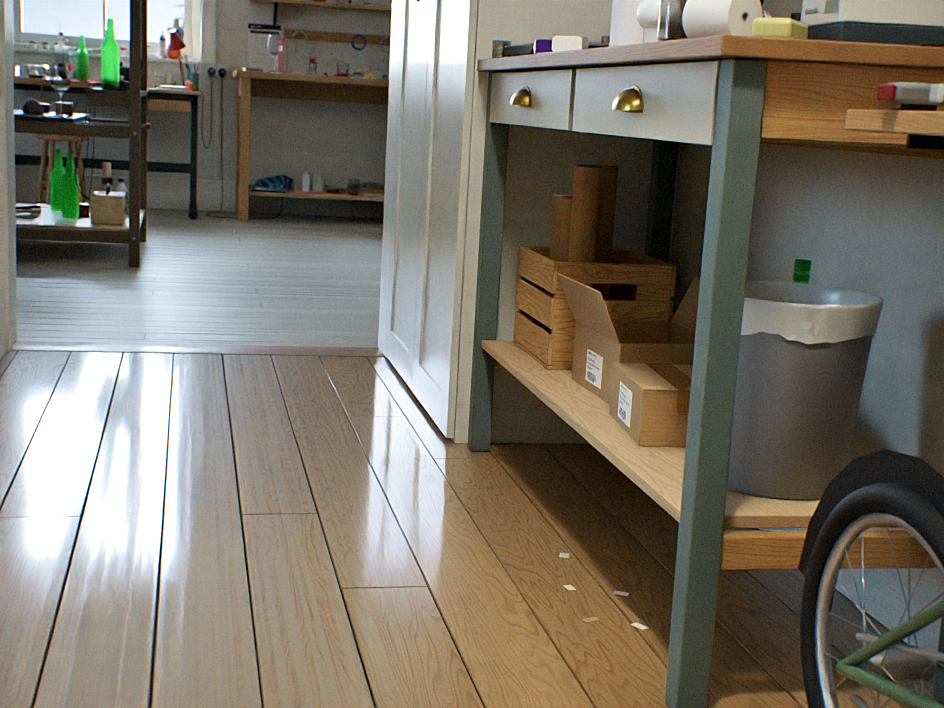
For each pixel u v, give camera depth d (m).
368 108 8.988
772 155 2.666
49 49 8.648
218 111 8.800
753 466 1.898
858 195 2.324
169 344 4.175
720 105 1.682
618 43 2.089
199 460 2.908
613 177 2.912
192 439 3.078
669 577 2.340
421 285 3.543
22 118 5.756
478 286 3.052
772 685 1.922
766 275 2.681
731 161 1.668
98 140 8.688
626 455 2.093
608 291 2.972
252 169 8.912
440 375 3.299
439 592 2.205
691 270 3.076
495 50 2.922
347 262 6.551
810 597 1.664
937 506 1.422
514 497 2.762
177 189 8.820
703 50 1.679
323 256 6.741
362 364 4.058
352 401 3.555
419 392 3.545
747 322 1.858
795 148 2.566
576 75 2.301
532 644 2.013
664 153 3.059
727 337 1.711
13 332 4.044
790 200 2.582
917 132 1.460
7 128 3.855
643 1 1.999
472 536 2.498
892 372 2.202
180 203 8.840
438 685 1.855
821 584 1.650
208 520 2.507
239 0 8.699
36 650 1.903
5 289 3.919
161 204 8.818
